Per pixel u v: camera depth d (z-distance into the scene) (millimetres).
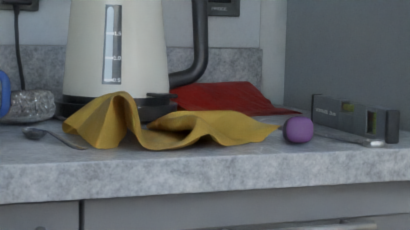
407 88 1376
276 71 1753
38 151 1035
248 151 1081
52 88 1558
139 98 1307
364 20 1473
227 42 1696
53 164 960
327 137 1228
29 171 950
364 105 1235
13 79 1529
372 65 1456
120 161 991
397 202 1169
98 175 981
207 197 1058
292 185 1082
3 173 939
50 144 1091
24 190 950
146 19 1316
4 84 1105
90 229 1004
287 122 1141
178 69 1648
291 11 1682
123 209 1017
